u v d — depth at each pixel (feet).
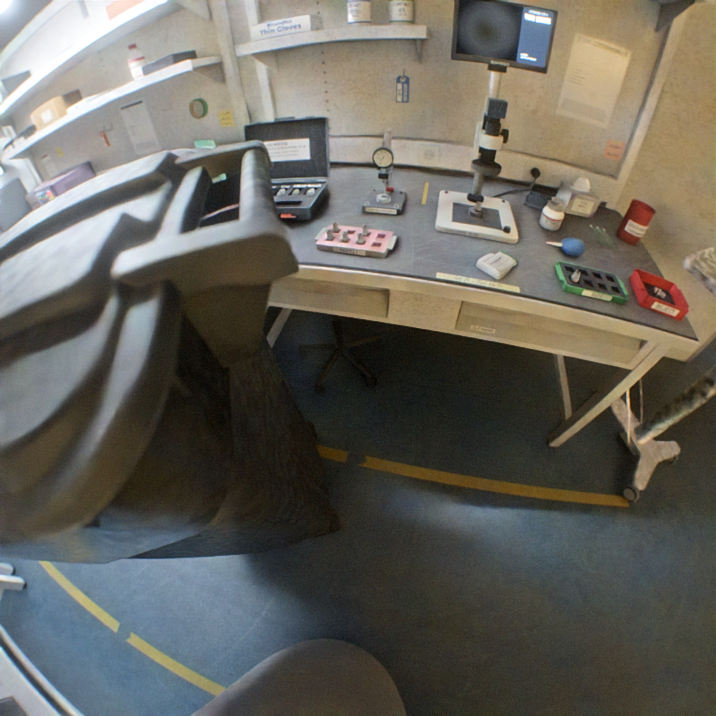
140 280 0.636
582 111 2.409
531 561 3.182
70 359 0.467
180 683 2.348
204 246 0.640
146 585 3.102
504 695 2.213
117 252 0.643
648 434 3.411
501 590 3.020
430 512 3.714
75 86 3.017
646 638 2.213
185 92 3.221
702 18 1.076
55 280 0.530
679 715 1.416
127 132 3.807
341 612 3.018
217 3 2.127
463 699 2.257
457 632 2.777
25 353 0.481
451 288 2.206
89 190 0.978
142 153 4.142
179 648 2.637
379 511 3.767
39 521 0.335
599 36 1.696
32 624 2.403
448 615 2.915
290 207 2.755
